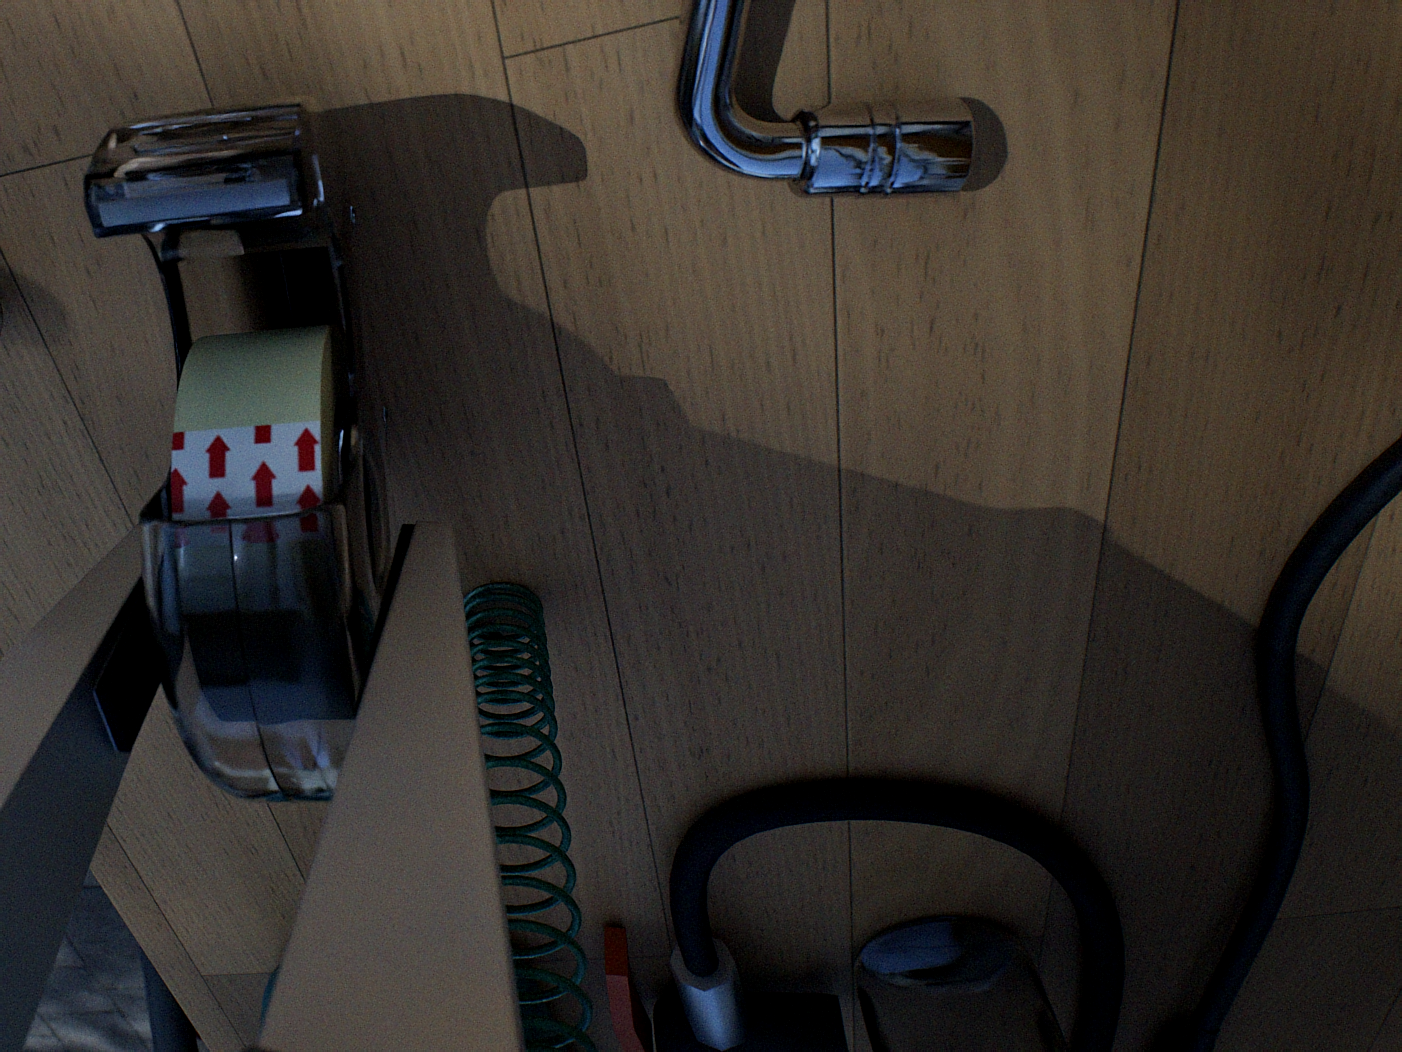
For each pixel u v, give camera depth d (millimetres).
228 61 174
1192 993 292
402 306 196
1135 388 191
